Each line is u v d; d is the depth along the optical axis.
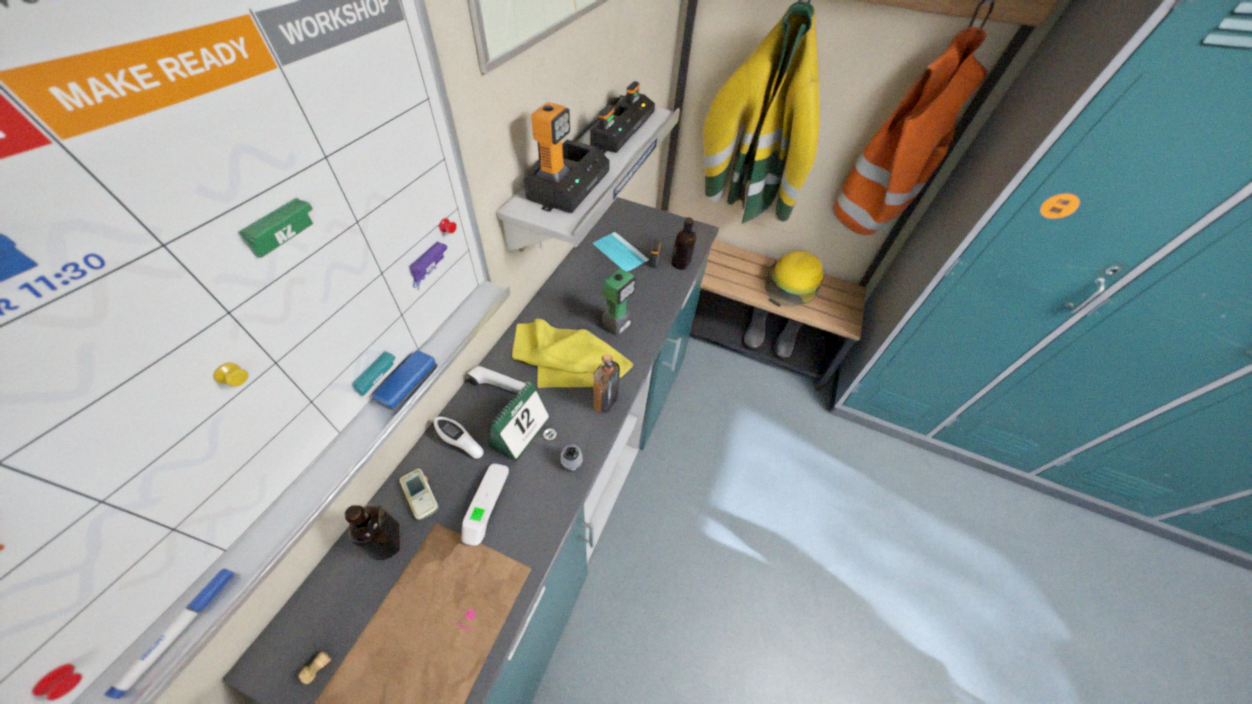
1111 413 1.606
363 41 0.601
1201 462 1.612
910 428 2.037
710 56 1.766
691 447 2.072
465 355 1.131
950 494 2.005
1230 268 1.203
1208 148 1.065
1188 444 1.582
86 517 0.510
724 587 1.715
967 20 1.424
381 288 0.775
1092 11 1.188
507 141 0.990
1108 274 1.307
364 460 0.780
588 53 1.183
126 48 0.416
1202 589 1.843
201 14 0.452
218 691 0.785
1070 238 1.278
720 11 1.651
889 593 1.739
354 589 0.864
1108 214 1.210
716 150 1.803
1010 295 1.449
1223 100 1.009
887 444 2.141
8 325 0.411
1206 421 1.504
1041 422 1.741
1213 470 1.617
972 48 1.369
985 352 1.625
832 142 1.808
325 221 0.636
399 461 1.023
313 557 0.873
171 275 0.496
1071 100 1.108
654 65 1.650
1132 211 1.188
